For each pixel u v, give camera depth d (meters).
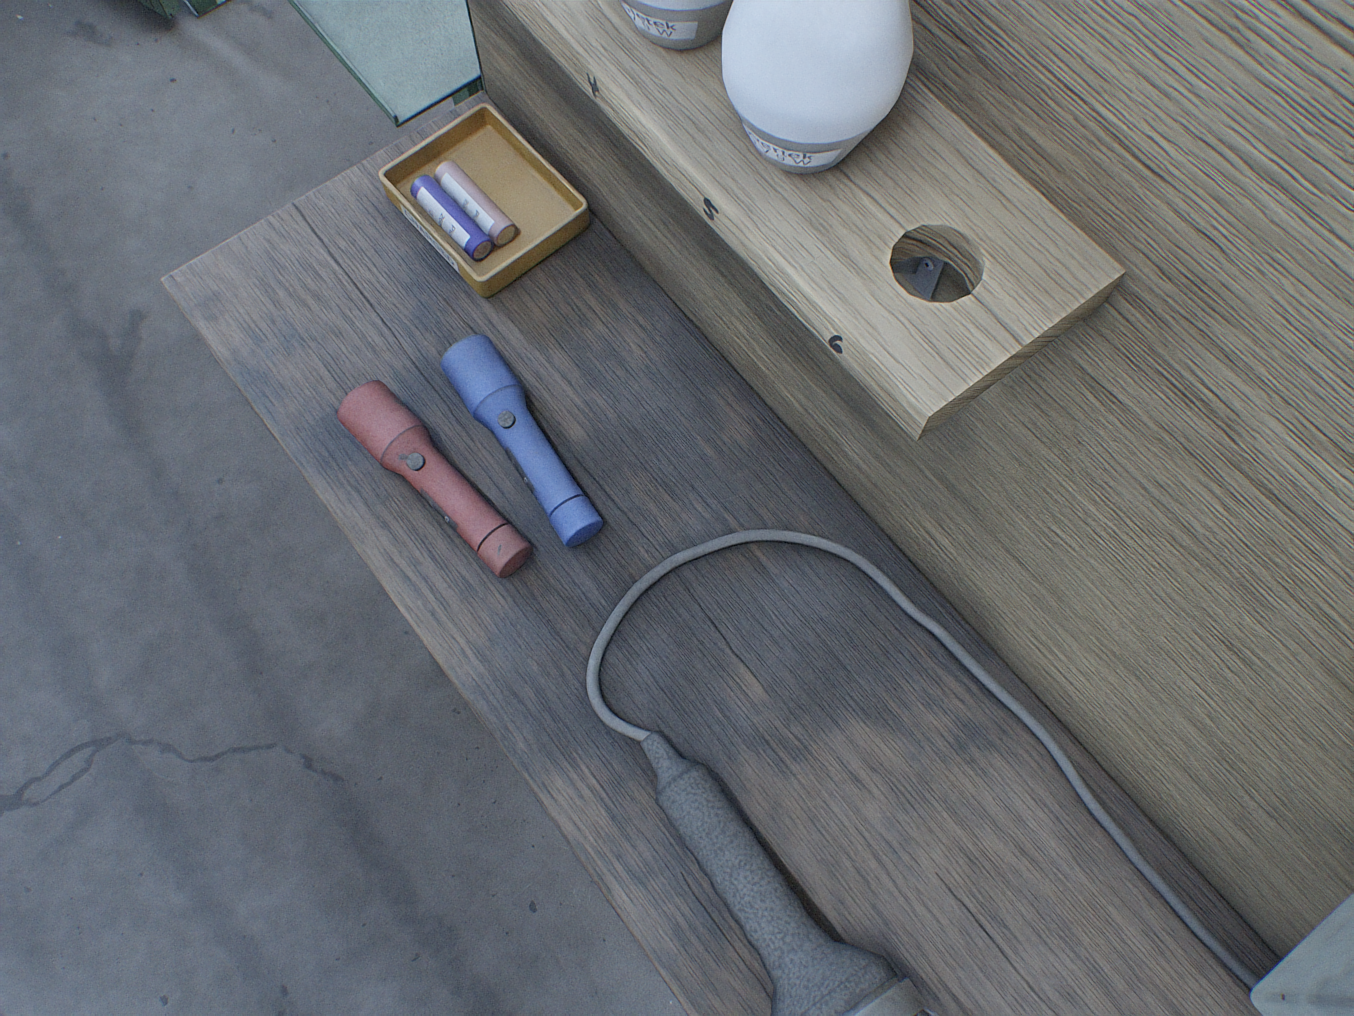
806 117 0.342
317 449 0.680
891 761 0.608
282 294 0.720
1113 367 0.402
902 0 0.332
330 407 0.690
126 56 1.952
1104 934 0.576
